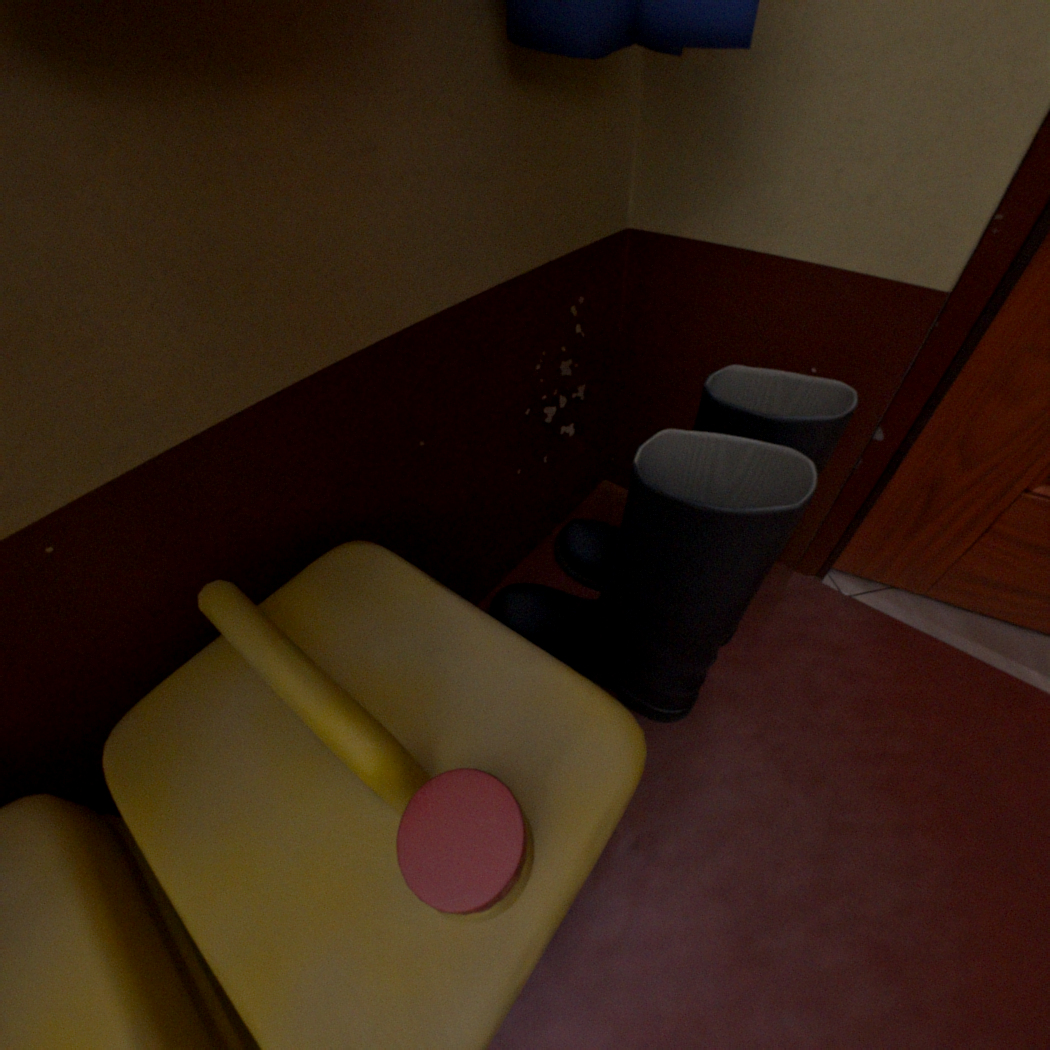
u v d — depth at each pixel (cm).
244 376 29.0
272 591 38.2
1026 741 50.6
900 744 51.6
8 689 25.4
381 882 21.9
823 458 37.7
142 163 20.5
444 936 20.3
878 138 36.8
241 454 31.1
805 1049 35.2
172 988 21.2
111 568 27.4
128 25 18.0
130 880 24.9
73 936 20.3
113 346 22.9
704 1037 36.2
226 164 23.1
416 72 28.4
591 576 68.3
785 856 45.0
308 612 33.2
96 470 24.6
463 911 17.6
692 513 31.0
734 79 40.5
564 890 21.5
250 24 21.1
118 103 19.0
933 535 57.7
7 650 24.6
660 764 52.1
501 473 58.0
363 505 42.3
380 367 37.1
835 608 64.9
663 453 38.0
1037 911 39.9
